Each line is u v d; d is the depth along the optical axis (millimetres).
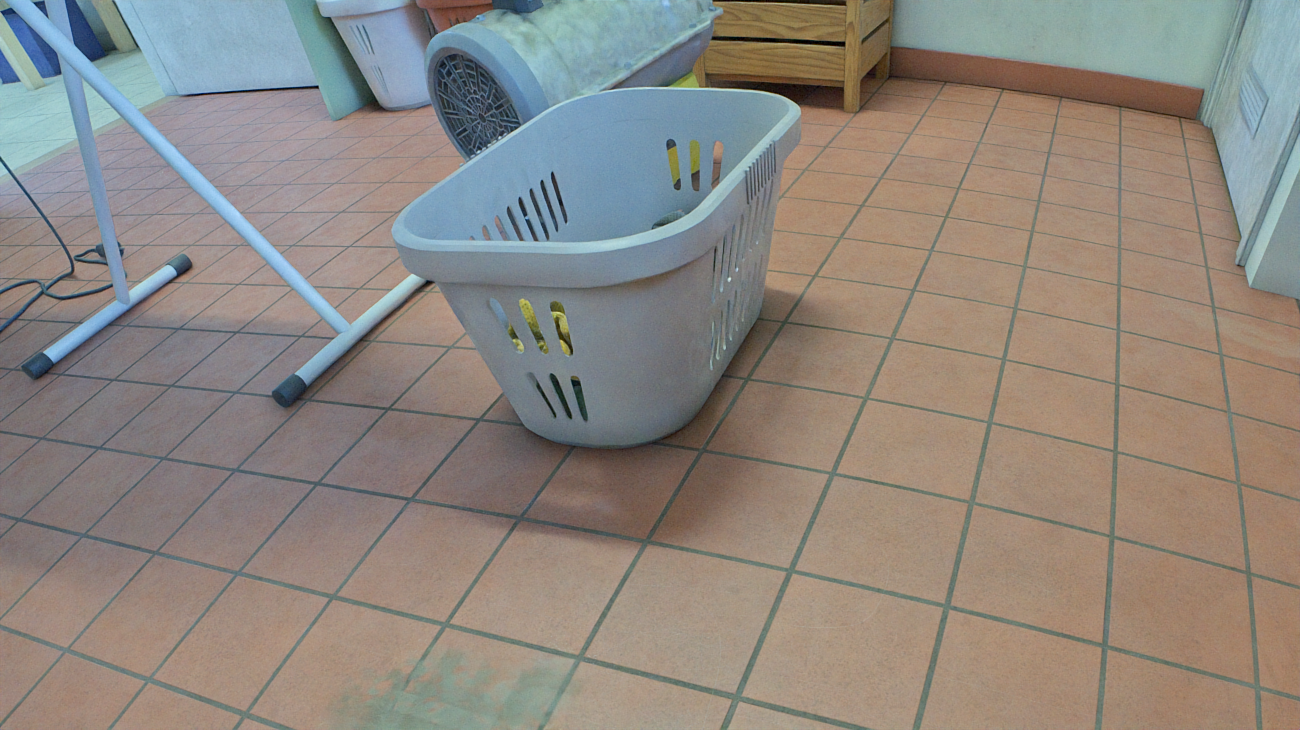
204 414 916
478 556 736
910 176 1278
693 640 671
